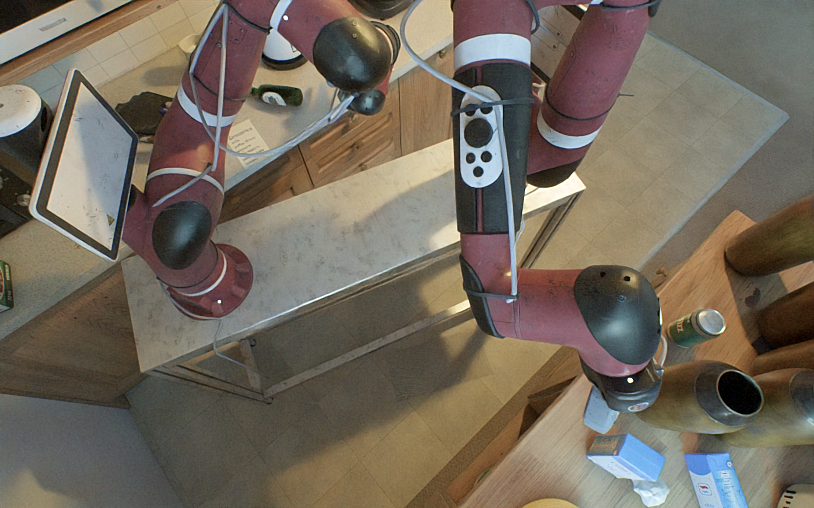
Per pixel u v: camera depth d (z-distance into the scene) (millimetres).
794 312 893
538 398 1583
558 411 929
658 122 2455
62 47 909
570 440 905
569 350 1918
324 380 1876
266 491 1699
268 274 1083
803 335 893
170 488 1692
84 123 627
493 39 443
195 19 1450
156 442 1779
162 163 759
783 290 1038
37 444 1252
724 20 2805
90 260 1127
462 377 1874
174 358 998
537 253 1557
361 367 1897
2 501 1027
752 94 2531
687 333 920
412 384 1864
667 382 773
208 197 775
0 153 1065
